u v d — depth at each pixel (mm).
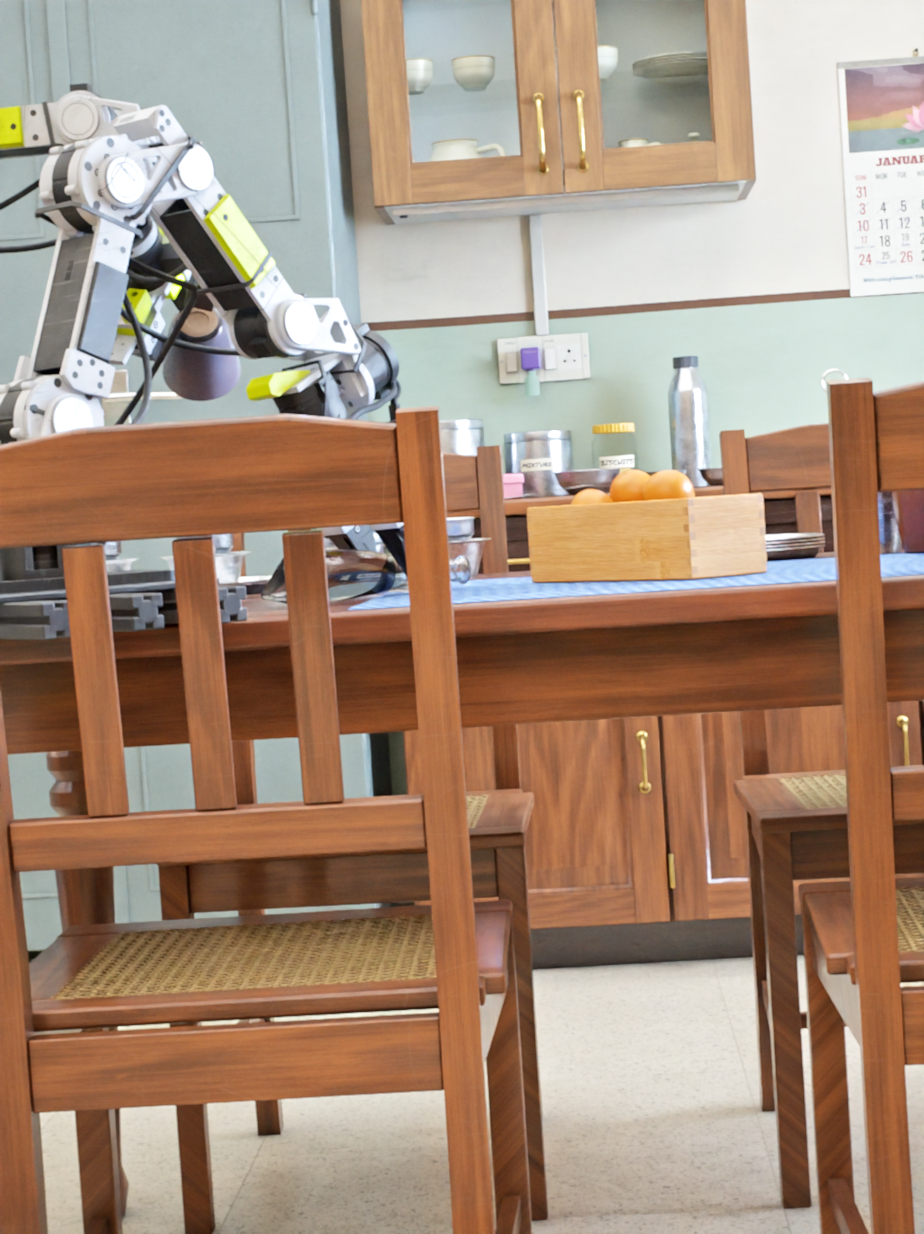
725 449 3211
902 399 1790
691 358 4528
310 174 4150
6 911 1876
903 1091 1863
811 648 2149
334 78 4403
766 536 2894
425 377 4666
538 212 4612
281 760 4201
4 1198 1893
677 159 4334
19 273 4183
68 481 1821
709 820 4236
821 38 4598
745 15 4315
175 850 1871
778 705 2153
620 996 4037
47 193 2147
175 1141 3279
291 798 4204
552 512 2427
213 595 1839
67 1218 2946
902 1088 1863
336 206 4287
